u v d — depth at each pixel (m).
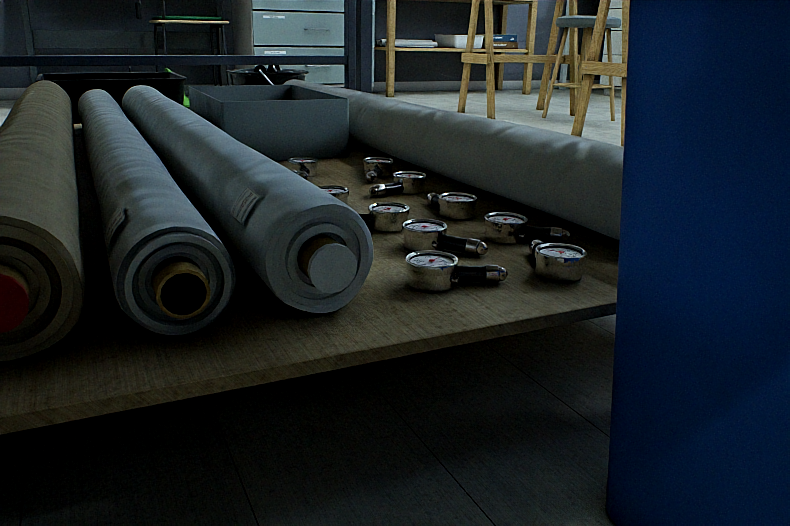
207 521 0.582
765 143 0.389
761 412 0.424
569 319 0.642
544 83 3.851
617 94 4.954
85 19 3.972
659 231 0.477
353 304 0.642
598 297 0.671
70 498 0.606
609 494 0.586
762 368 0.418
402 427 0.729
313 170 1.195
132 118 1.567
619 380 0.545
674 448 0.501
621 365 0.540
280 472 0.650
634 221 0.498
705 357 0.458
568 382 0.831
